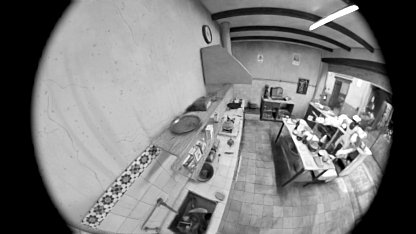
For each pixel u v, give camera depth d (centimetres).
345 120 53.1
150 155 45.8
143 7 21.5
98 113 20.1
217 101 95.2
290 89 261.6
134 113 36.8
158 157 52.2
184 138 48.4
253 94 332.7
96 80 17.3
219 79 99.8
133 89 34.6
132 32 24.3
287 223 56.6
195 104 75.5
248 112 330.1
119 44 21.4
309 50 161.8
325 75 161.0
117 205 19.3
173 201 63.4
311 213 48.9
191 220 56.0
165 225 42.8
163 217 47.4
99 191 14.4
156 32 36.6
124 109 31.5
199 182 86.4
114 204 18.0
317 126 187.9
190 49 72.1
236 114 215.7
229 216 93.3
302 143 107.2
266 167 161.7
